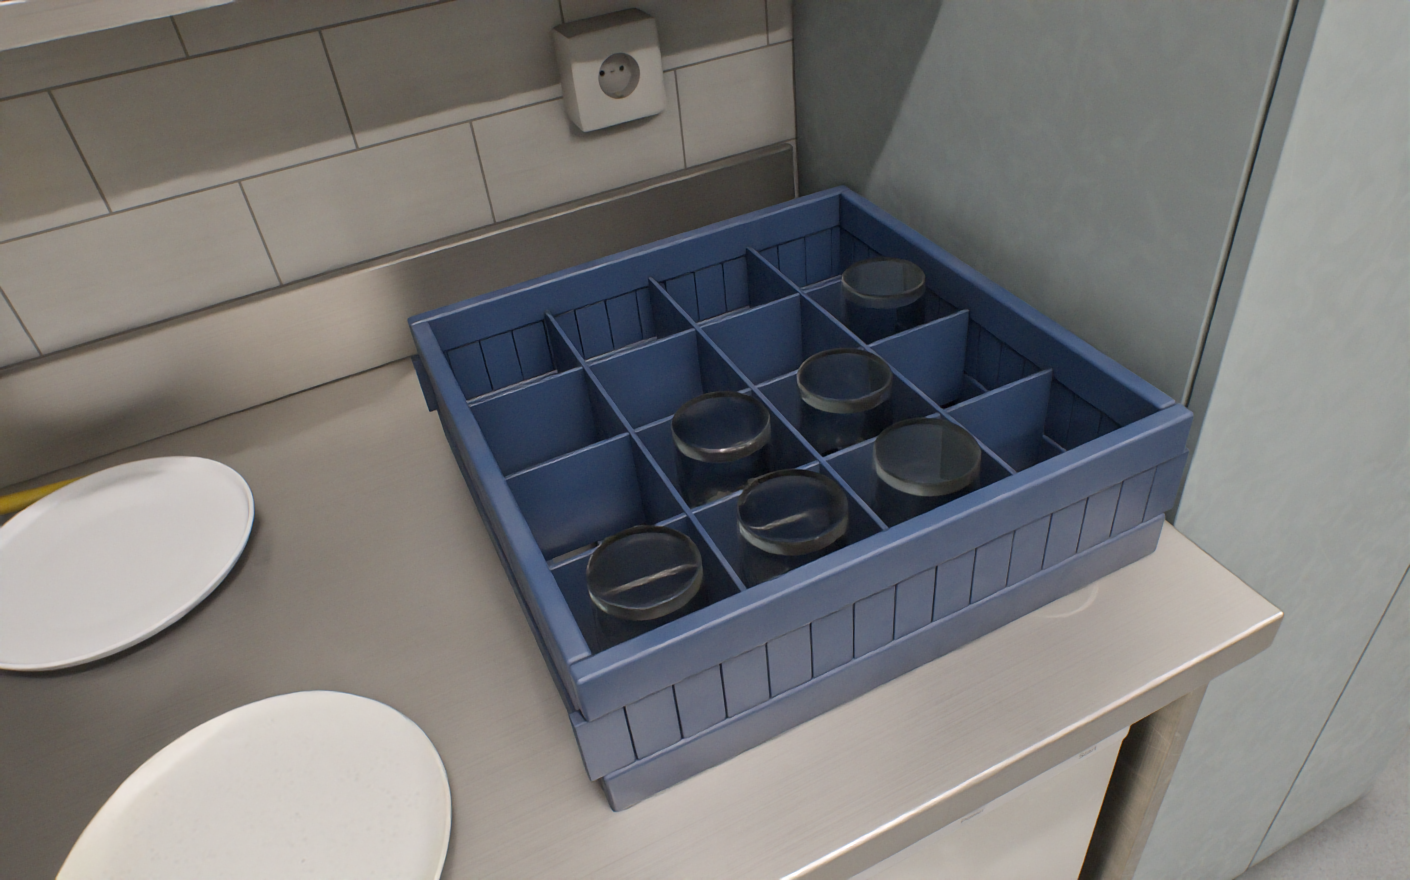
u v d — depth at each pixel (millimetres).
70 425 825
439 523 743
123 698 637
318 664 645
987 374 746
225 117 764
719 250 832
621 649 479
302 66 768
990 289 707
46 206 742
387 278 880
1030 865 811
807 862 510
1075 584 629
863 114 873
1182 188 582
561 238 935
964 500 539
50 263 765
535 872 519
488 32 817
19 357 792
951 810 543
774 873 507
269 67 758
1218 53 528
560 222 925
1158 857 1127
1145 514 624
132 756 600
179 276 814
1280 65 504
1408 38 510
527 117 872
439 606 676
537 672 624
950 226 812
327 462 816
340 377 912
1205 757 1004
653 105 874
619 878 512
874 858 533
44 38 446
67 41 691
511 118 866
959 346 751
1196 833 1142
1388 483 824
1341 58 495
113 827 546
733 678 522
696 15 889
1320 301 615
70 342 803
